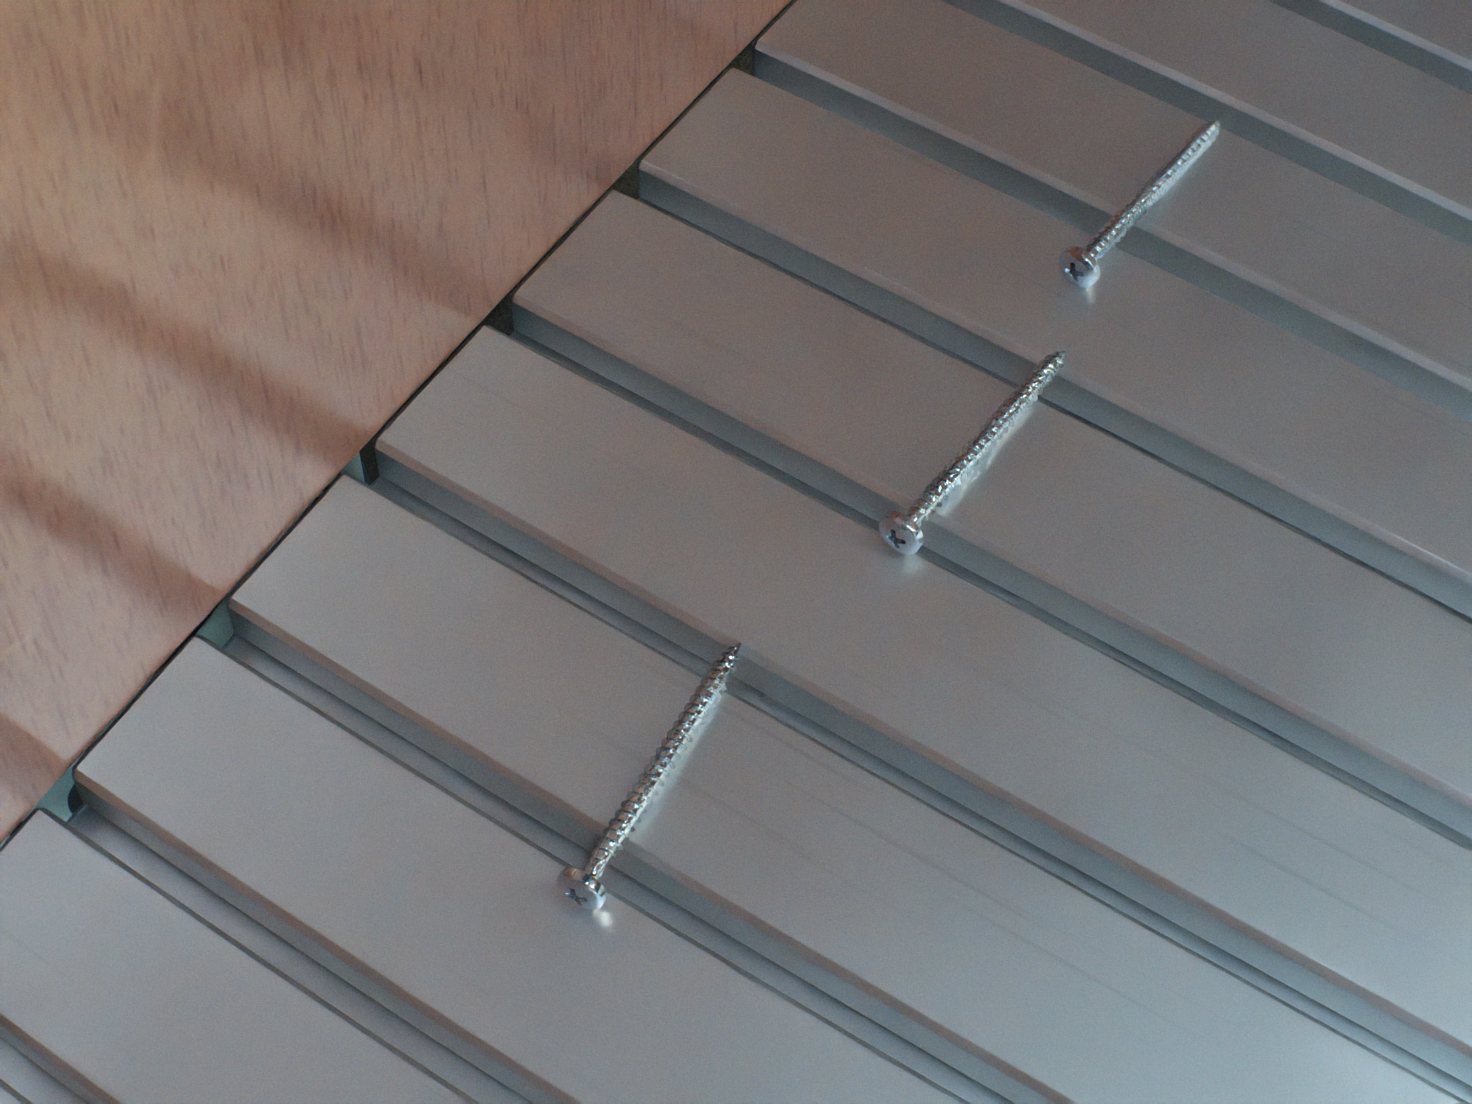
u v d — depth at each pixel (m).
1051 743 0.464
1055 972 0.436
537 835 0.466
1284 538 0.492
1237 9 0.584
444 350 0.516
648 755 0.462
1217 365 0.518
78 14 0.361
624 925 0.441
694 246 0.537
